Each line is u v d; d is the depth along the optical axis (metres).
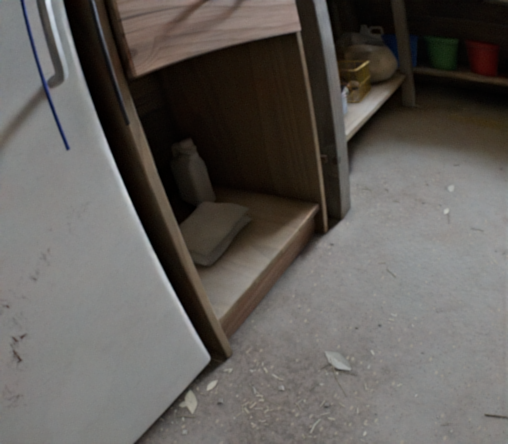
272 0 0.466
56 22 0.230
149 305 0.423
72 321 0.327
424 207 0.856
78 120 0.290
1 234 0.243
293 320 0.655
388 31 1.956
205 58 0.743
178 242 0.447
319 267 0.767
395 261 0.719
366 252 0.769
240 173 0.924
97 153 0.319
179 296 0.554
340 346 0.575
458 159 1.039
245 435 0.465
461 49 1.673
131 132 0.348
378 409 0.447
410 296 0.624
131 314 0.400
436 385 0.444
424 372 0.474
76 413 0.337
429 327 0.547
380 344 0.553
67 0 0.269
